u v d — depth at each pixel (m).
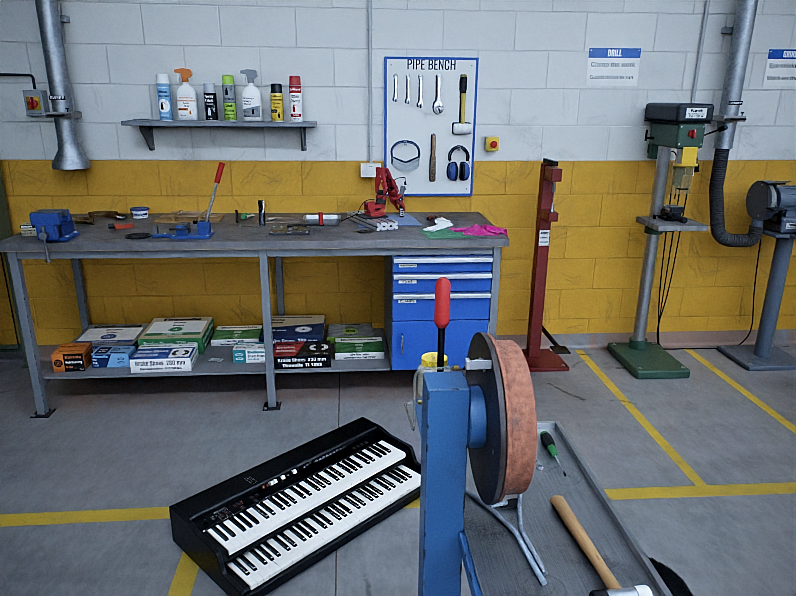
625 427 3.166
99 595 2.093
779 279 3.789
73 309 3.808
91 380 3.625
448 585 1.311
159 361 3.265
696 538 2.384
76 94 3.441
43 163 3.538
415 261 3.103
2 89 3.406
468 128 3.574
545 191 3.605
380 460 2.628
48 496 2.596
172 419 3.203
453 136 3.648
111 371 3.287
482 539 1.240
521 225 3.863
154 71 3.435
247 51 3.440
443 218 3.491
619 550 1.214
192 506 2.281
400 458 2.669
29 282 3.737
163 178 3.612
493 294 3.220
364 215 3.406
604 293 4.045
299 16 3.407
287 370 3.315
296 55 3.465
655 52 3.609
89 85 3.432
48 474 2.743
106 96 3.456
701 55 3.612
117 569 2.205
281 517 2.274
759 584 2.167
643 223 3.616
